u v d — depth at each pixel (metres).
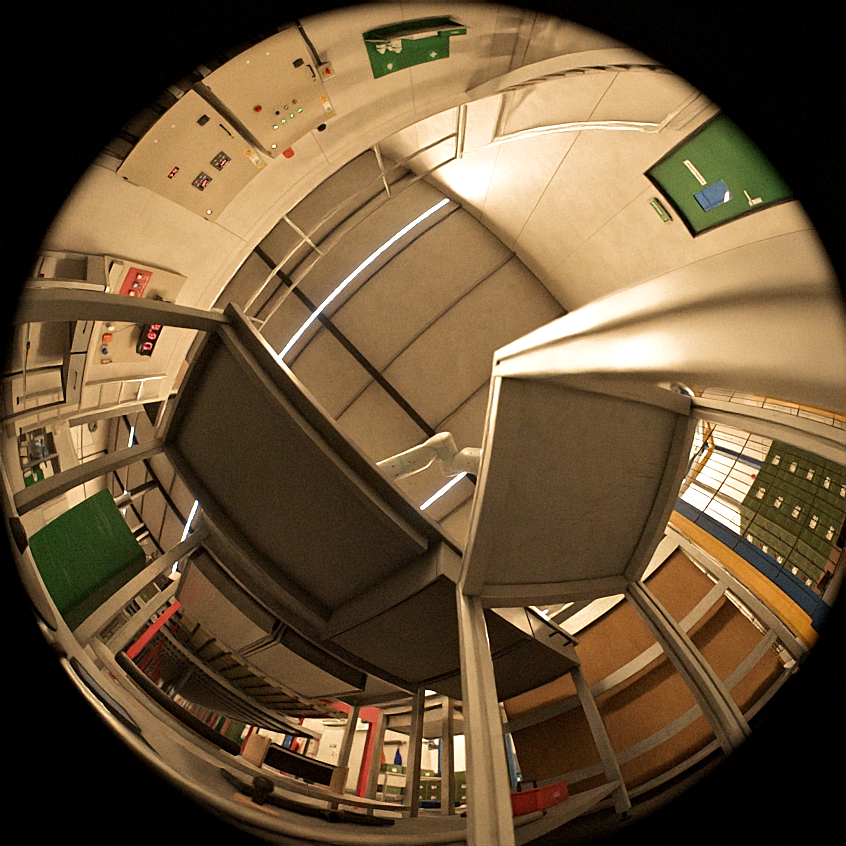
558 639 0.670
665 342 0.064
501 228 4.327
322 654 0.689
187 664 1.392
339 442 0.580
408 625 0.562
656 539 0.387
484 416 5.694
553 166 1.995
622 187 1.520
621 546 0.432
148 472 6.530
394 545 0.637
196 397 0.565
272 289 5.108
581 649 0.810
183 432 0.591
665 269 1.986
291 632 0.673
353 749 3.353
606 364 0.104
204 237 1.166
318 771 0.318
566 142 1.458
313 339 5.401
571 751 0.390
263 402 0.563
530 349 0.221
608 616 0.843
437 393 5.614
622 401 0.368
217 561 0.615
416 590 0.515
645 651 0.547
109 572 0.261
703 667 0.136
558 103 0.916
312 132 0.955
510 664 0.610
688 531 0.831
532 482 0.403
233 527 0.642
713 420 0.268
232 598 0.590
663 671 0.437
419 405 5.683
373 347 5.426
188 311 0.361
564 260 3.712
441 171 3.706
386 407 5.712
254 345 0.532
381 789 1.430
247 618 0.585
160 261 0.940
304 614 0.709
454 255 4.905
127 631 0.275
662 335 0.065
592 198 2.048
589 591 0.415
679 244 1.495
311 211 4.604
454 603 0.537
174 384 2.298
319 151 1.211
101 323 0.665
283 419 0.521
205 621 0.639
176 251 1.019
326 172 1.516
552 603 0.421
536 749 0.487
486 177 3.128
